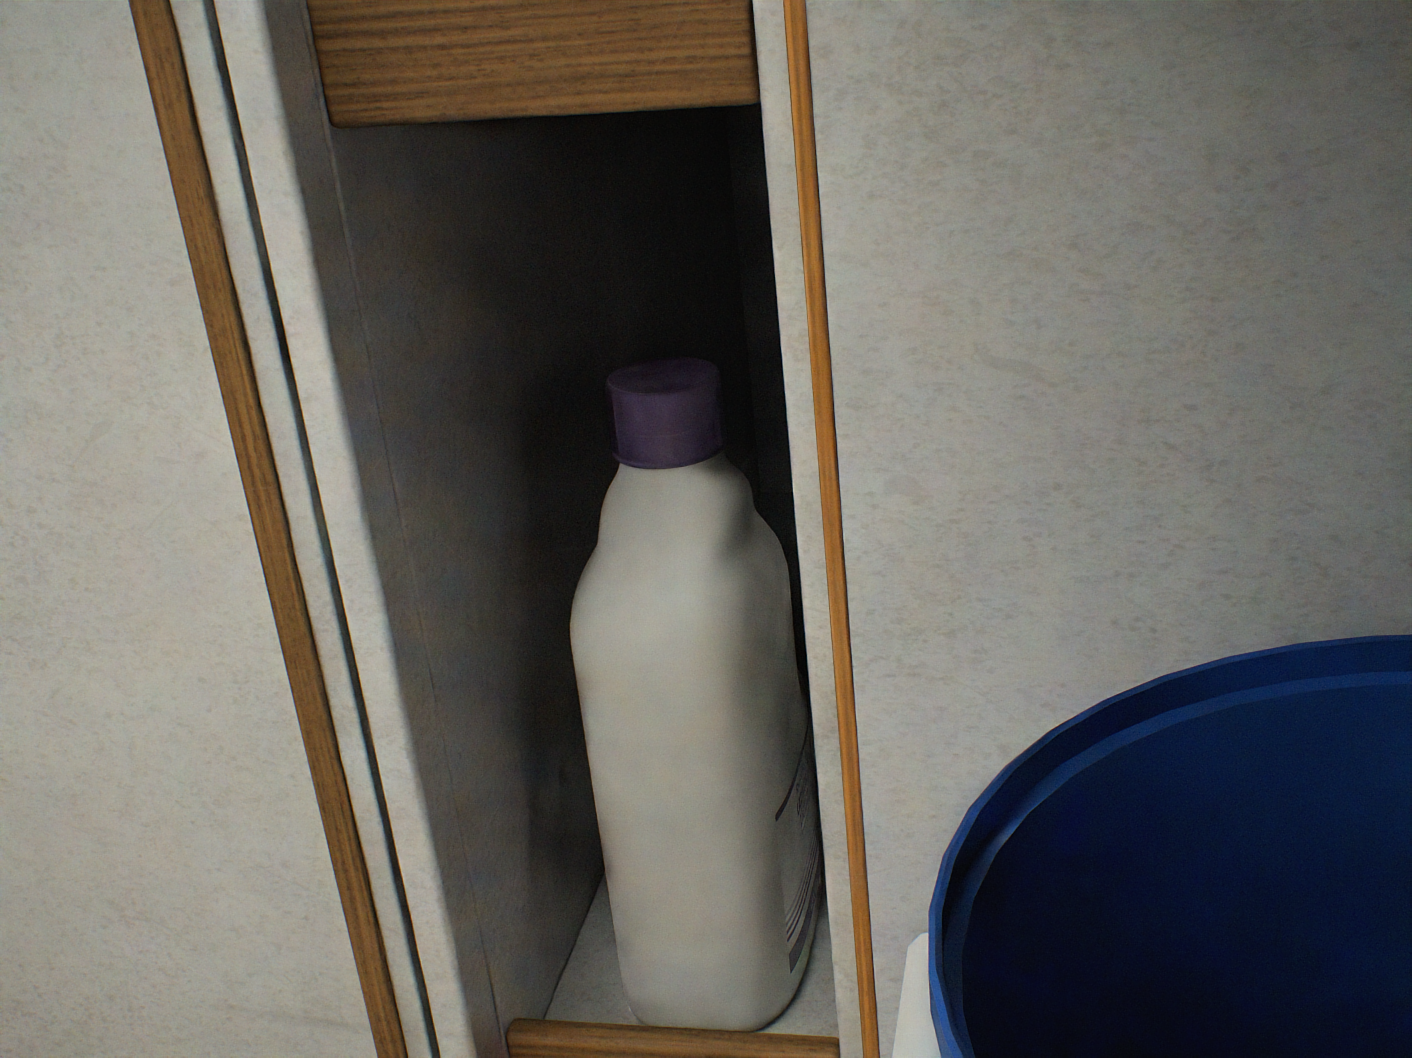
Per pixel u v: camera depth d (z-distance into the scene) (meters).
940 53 0.444
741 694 0.636
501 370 0.677
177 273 0.522
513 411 0.691
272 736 0.596
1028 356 0.475
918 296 0.474
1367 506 0.476
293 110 0.500
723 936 0.676
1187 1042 0.494
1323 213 0.443
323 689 0.580
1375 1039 0.507
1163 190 0.448
